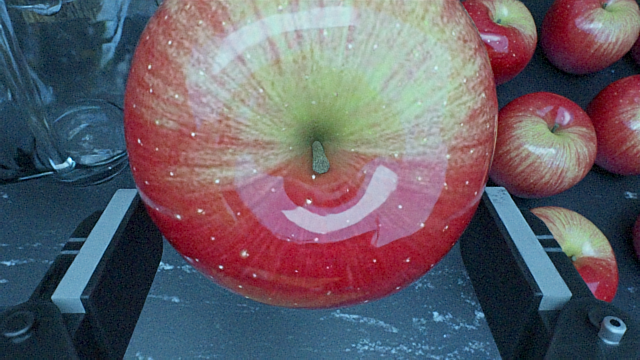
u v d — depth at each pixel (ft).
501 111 1.232
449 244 0.306
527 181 1.173
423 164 0.280
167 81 0.260
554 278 0.280
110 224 0.326
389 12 0.256
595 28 1.361
